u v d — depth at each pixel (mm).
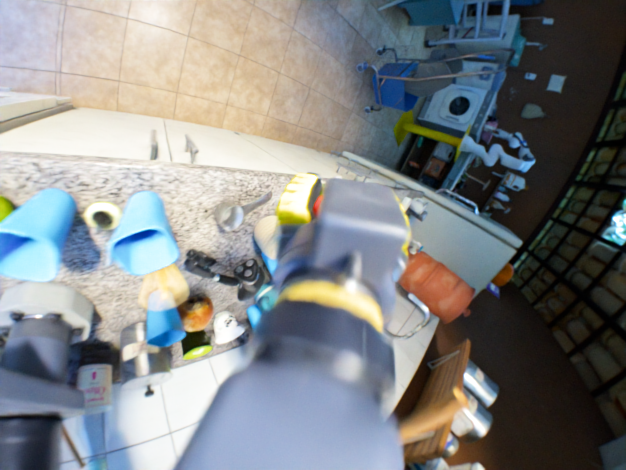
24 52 487
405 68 1141
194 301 404
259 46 966
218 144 628
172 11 698
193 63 868
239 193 325
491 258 714
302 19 976
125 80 761
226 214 327
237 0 786
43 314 197
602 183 667
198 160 420
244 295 436
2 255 114
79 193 200
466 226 845
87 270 252
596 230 665
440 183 2401
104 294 290
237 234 374
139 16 649
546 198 1249
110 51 668
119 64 714
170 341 304
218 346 509
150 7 648
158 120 765
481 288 734
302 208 105
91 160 198
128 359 300
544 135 1245
